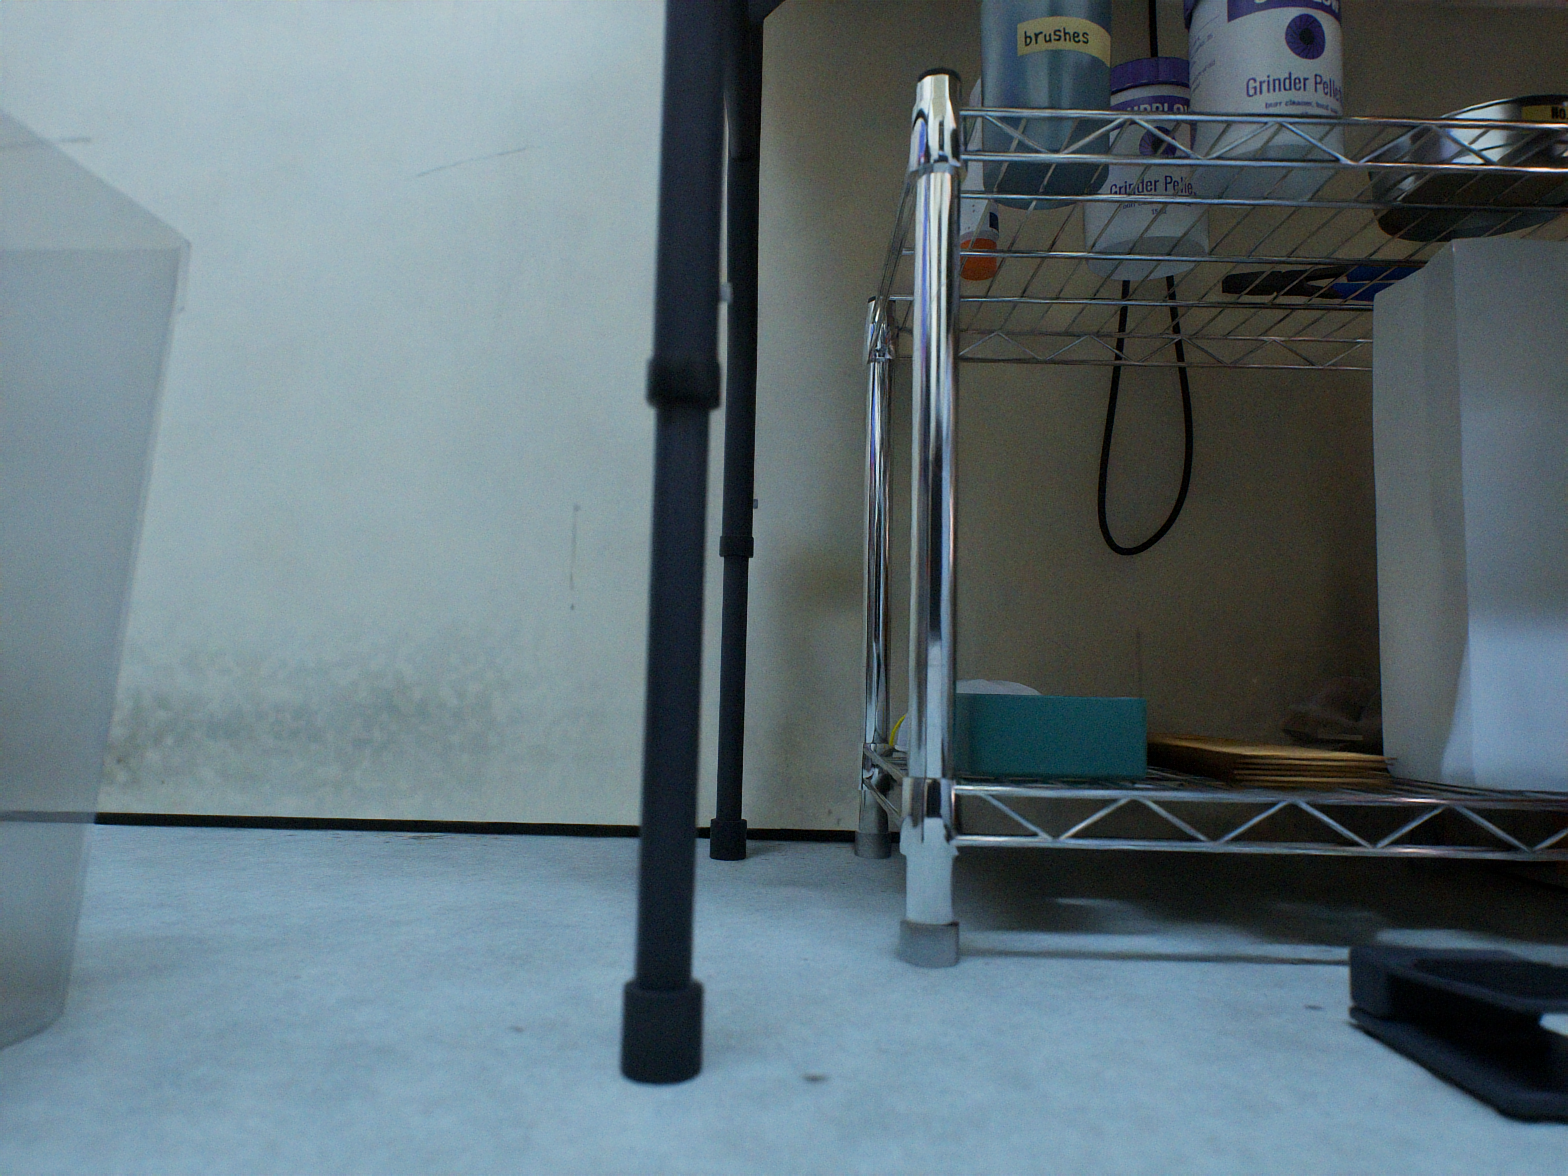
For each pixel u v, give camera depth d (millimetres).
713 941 569
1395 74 1004
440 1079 364
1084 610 954
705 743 942
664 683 380
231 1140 313
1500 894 766
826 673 948
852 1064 388
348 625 951
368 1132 320
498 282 982
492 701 945
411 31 1006
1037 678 948
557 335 978
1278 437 970
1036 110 570
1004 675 948
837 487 964
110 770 939
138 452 966
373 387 972
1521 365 602
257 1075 364
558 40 1005
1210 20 636
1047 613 954
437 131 996
